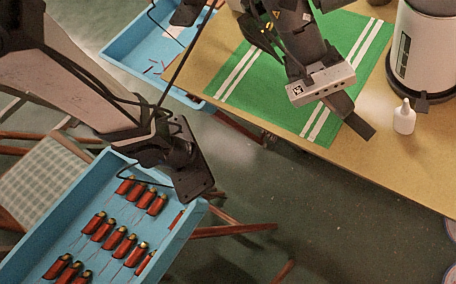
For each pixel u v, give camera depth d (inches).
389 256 43.75
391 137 20.43
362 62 23.53
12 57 9.67
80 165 35.51
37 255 28.69
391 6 25.93
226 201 50.58
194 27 43.47
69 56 11.20
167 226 28.89
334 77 13.28
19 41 9.10
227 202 50.48
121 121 14.58
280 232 47.19
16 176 35.58
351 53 24.07
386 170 19.43
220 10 28.45
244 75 24.41
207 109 35.12
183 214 26.52
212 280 45.21
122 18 75.76
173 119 22.84
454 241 43.07
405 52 17.67
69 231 29.91
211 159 54.55
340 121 21.41
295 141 21.17
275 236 47.01
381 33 24.64
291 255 45.45
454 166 19.00
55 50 9.86
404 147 19.99
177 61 26.11
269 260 45.50
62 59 10.09
